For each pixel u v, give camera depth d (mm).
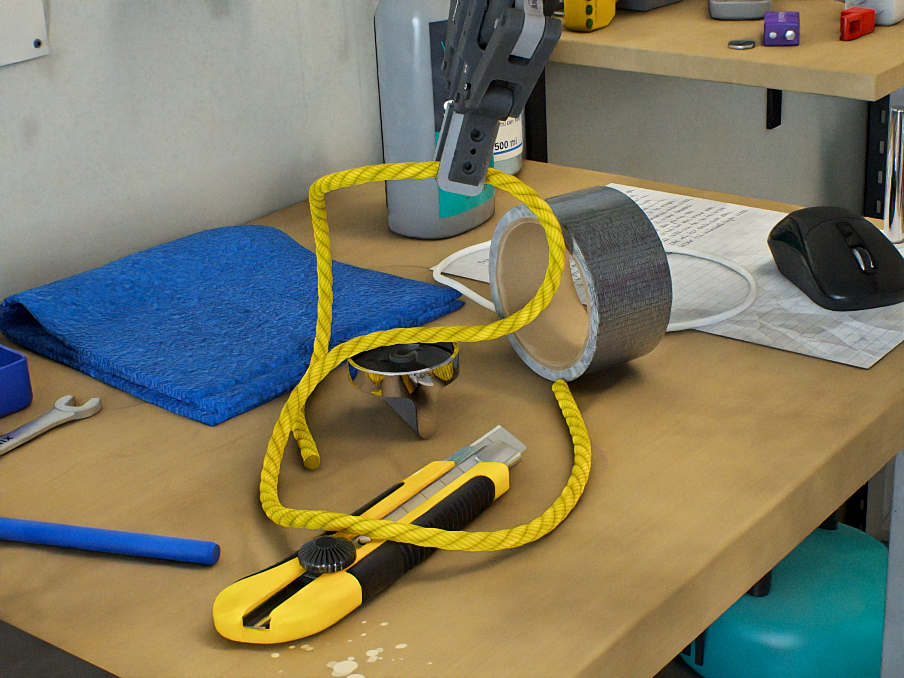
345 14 1149
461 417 796
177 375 834
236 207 1102
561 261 772
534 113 1351
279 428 751
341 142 1174
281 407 818
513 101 707
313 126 1147
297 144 1137
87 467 764
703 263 981
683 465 735
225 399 809
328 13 1135
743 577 689
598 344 787
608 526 686
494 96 705
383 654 604
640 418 784
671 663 1488
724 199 1101
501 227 831
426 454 759
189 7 1030
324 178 780
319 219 830
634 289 788
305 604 610
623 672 618
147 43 1009
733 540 673
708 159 1621
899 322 878
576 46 1235
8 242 955
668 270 799
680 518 689
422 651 604
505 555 668
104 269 940
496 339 888
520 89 700
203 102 1057
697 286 945
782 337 866
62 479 754
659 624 634
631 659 621
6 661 604
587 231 785
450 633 615
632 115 1488
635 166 1511
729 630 1424
